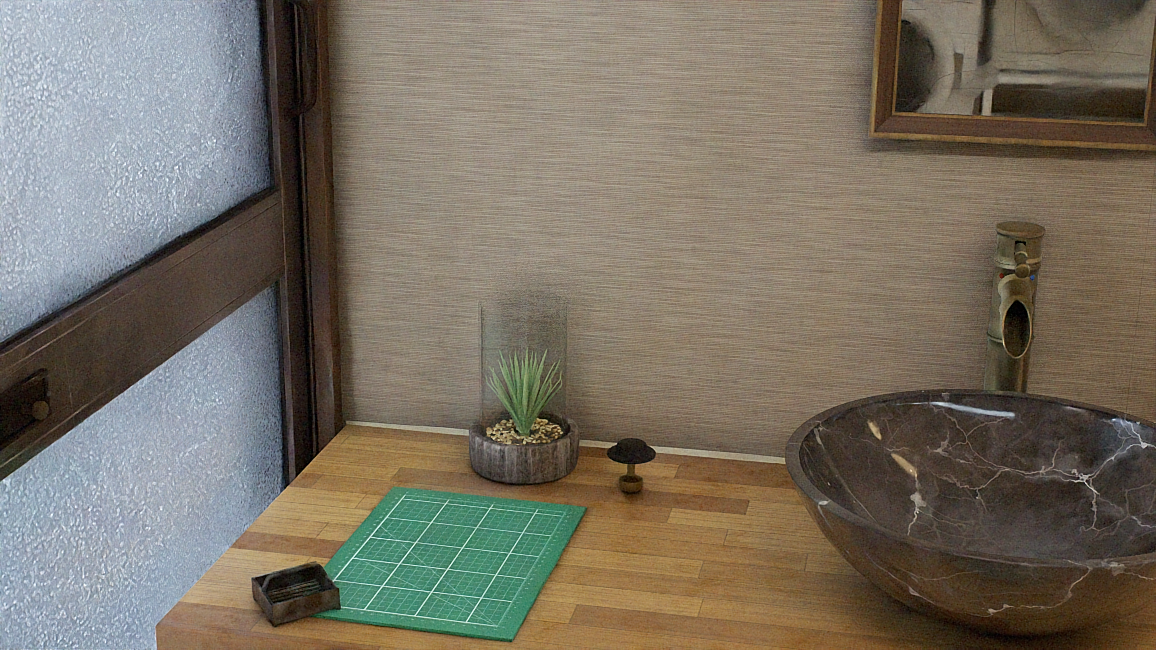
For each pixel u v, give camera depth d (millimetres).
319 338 1959
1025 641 1521
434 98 1874
